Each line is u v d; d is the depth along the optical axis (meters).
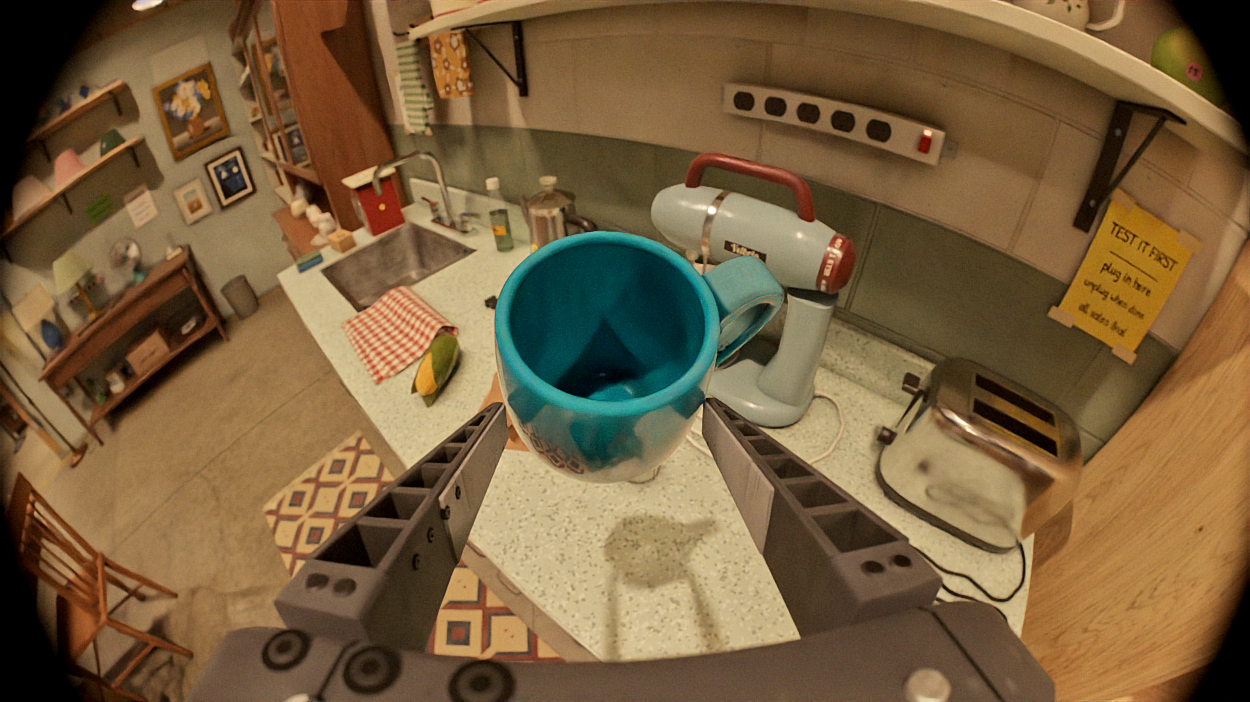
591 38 0.641
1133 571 0.240
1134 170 0.244
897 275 0.564
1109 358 0.369
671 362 0.213
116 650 0.671
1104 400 0.396
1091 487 0.408
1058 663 0.285
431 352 0.686
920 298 0.557
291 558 1.240
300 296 0.980
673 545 0.500
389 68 1.088
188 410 1.798
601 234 0.160
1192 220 0.202
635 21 0.573
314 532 1.339
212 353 2.223
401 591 0.064
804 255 0.467
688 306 0.169
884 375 0.648
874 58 0.407
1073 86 0.254
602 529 0.518
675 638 0.413
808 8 0.415
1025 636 0.389
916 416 0.461
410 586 0.068
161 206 1.741
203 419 1.751
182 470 1.470
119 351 1.741
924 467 0.453
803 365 0.570
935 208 0.471
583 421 0.128
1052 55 0.200
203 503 1.352
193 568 1.104
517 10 0.503
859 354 0.661
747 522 0.109
